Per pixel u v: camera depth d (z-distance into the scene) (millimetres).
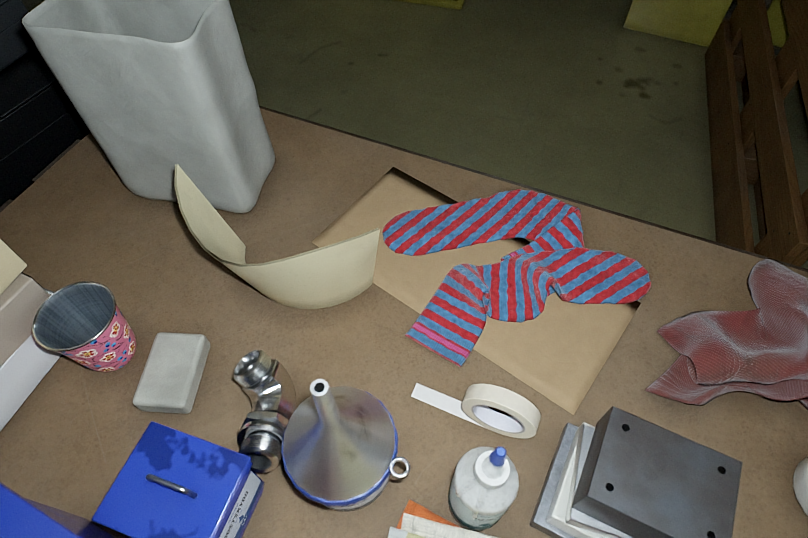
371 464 456
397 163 813
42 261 716
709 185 1652
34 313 577
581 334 645
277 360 582
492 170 1698
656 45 2065
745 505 536
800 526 525
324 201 771
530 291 658
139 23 665
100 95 619
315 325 657
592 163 1711
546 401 599
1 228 749
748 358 572
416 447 572
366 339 645
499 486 423
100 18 666
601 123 1817
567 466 514
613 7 2218
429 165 810
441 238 722
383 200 770
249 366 587
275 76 1983
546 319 657
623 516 428
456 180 792
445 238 722
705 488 433
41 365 613
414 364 626
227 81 638
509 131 1800
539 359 627
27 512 406
